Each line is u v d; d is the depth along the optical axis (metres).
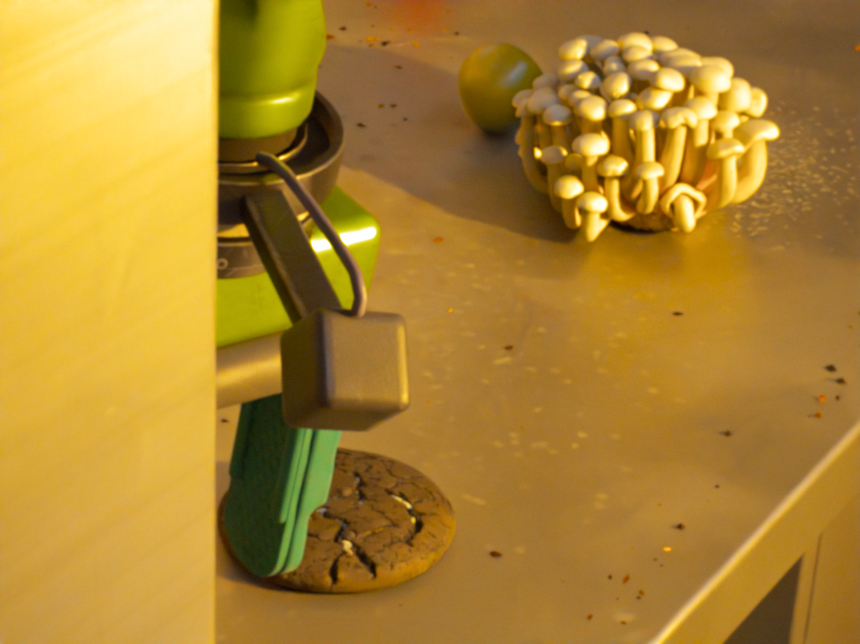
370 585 0.894
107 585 0.264
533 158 1.177
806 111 1.310
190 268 0.260
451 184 1.208
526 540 0.936
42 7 0.225
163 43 0.243
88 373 0.249
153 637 0.276
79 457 0.252
